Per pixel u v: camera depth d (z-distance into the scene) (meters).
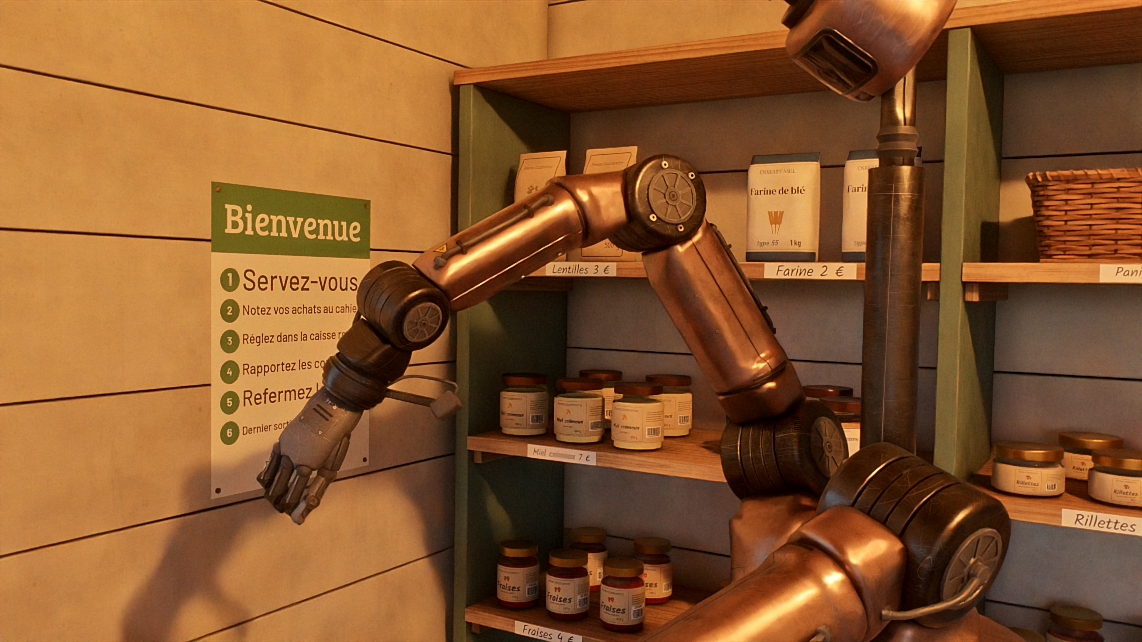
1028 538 1.513
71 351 1.110
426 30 1.622
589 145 1.898
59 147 1.089
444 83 1.667
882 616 0.688
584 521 1.932
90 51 1.116
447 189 1.685
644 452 1.528
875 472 0.747
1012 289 1.514
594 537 1.763
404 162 1.586
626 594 1.558
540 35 1.918
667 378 1.665
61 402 1.103
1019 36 1.276
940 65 1.451
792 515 1.023
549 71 1.555
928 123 1.570
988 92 1.374
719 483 1.779
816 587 0.674
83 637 1.137
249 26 1.308
